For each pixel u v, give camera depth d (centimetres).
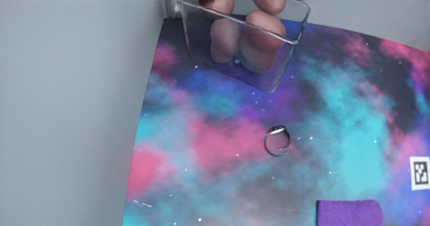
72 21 22.5
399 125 48.6
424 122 48.8
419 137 47.1
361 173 44.3
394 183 42.8
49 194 20.1
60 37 20.9
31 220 16.7
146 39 49.4
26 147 17.0
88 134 28.8
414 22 51.2
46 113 19.9
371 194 42.2
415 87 53.4
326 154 46.3
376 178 43.6
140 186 43.9
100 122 32.2
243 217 41.6
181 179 44.6
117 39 35.1
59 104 22.1
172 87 52.7
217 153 46.7
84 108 27.5
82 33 25.0
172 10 58.8
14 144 15.4
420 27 52.0
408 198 41.0
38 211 18.0
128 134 43.8
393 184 42.7
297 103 51.1
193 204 42.7
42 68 18.7
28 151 17.3
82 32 24.9
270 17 38.2
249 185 44.1
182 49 57.0
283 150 46.8
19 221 15.0
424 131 47.8
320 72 54.5
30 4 15.3
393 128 48.4
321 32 60.0
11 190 14.6
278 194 43.3
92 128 29.9
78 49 24.7
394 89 52.9
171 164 45.8
